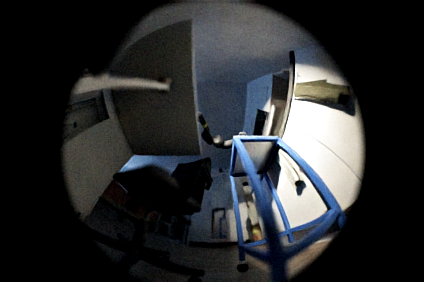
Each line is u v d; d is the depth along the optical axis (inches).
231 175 31.91
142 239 6.33
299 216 10.79
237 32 7.23
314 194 8.74
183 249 23.30
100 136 8.79
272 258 2.37
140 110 13.58
